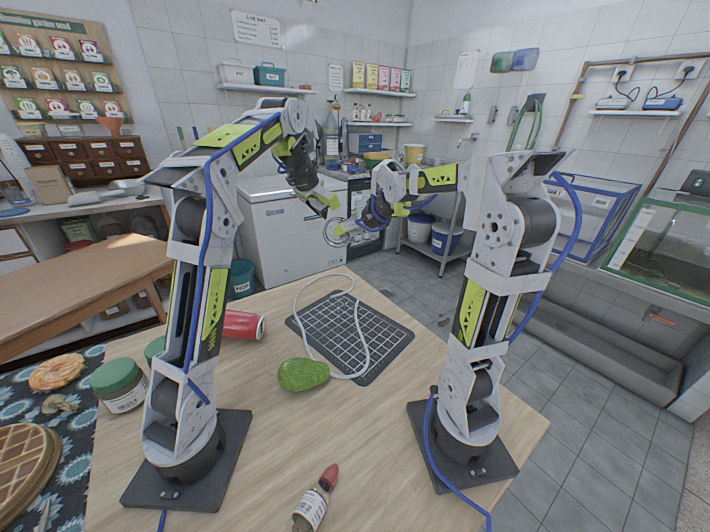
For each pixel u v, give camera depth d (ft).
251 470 1.344
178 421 1.137
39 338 2.827
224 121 6.705
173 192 1.100
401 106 9.684
